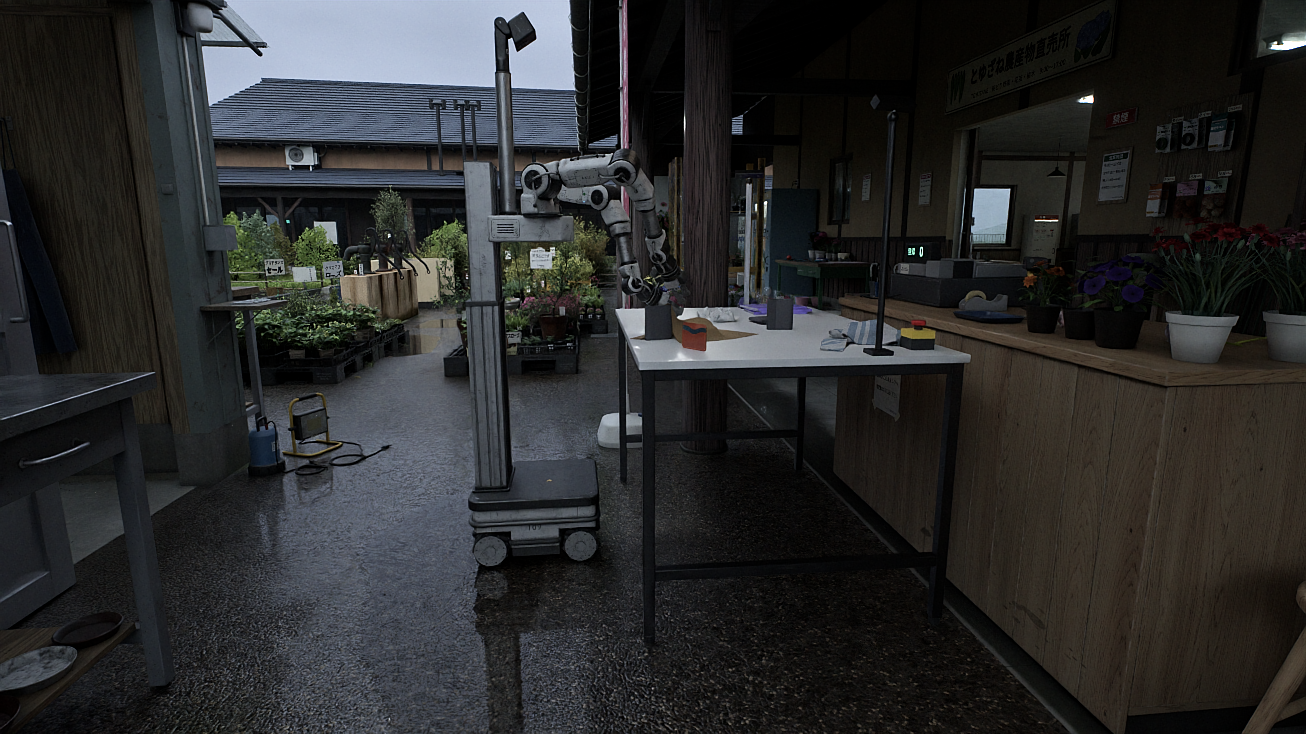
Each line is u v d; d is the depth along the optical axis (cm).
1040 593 167.0
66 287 298.1
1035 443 167.7
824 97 927.1
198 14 279.4
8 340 190.3
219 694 162.4
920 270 260.6
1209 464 133.1
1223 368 130.7
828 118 913.7
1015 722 152.1
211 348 301.2
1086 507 150.9
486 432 223.2
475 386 220.4
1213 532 136.3
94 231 294.9
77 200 291.9
